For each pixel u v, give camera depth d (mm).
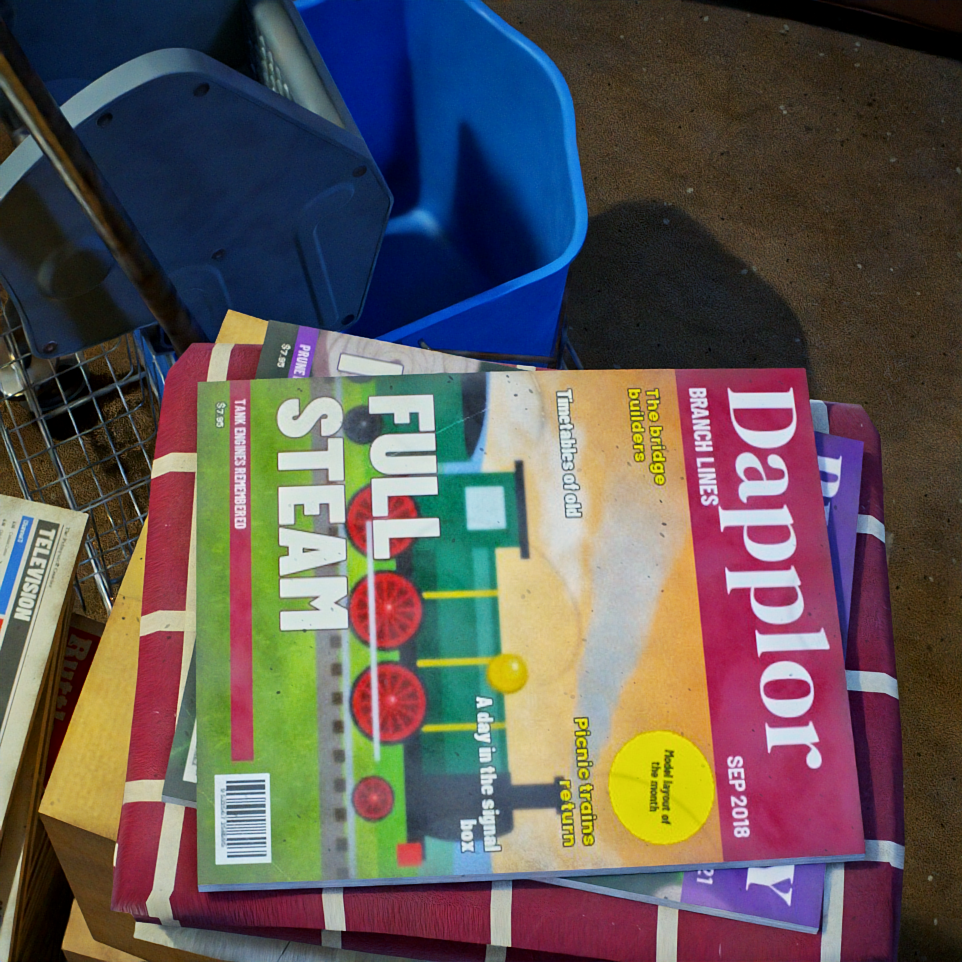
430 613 824
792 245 1962
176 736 803
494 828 792
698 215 1967
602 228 1953
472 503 843
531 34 2040
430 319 1422
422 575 830
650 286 1931
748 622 832
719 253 1952
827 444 871
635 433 860
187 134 1160
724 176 1988
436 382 862
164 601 830
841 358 1917
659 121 2008
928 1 1943
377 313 1760
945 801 1753
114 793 889
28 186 1123
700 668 823
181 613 828
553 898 795
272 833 786
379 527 836
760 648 828
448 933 795
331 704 807
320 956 851
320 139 1232
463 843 789
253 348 886
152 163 1166
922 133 2030
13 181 1114
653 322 1916
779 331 1923
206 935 849
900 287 1954
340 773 796
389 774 798
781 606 835
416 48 1621
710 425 864
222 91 1142
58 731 1351
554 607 829
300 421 852
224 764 794
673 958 797
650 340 1908
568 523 843
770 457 861
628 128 2002
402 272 1778
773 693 821
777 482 856
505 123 1605
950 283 1961
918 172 2010
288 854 783
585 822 796
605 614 829
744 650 827
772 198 1982
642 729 812
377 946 824
